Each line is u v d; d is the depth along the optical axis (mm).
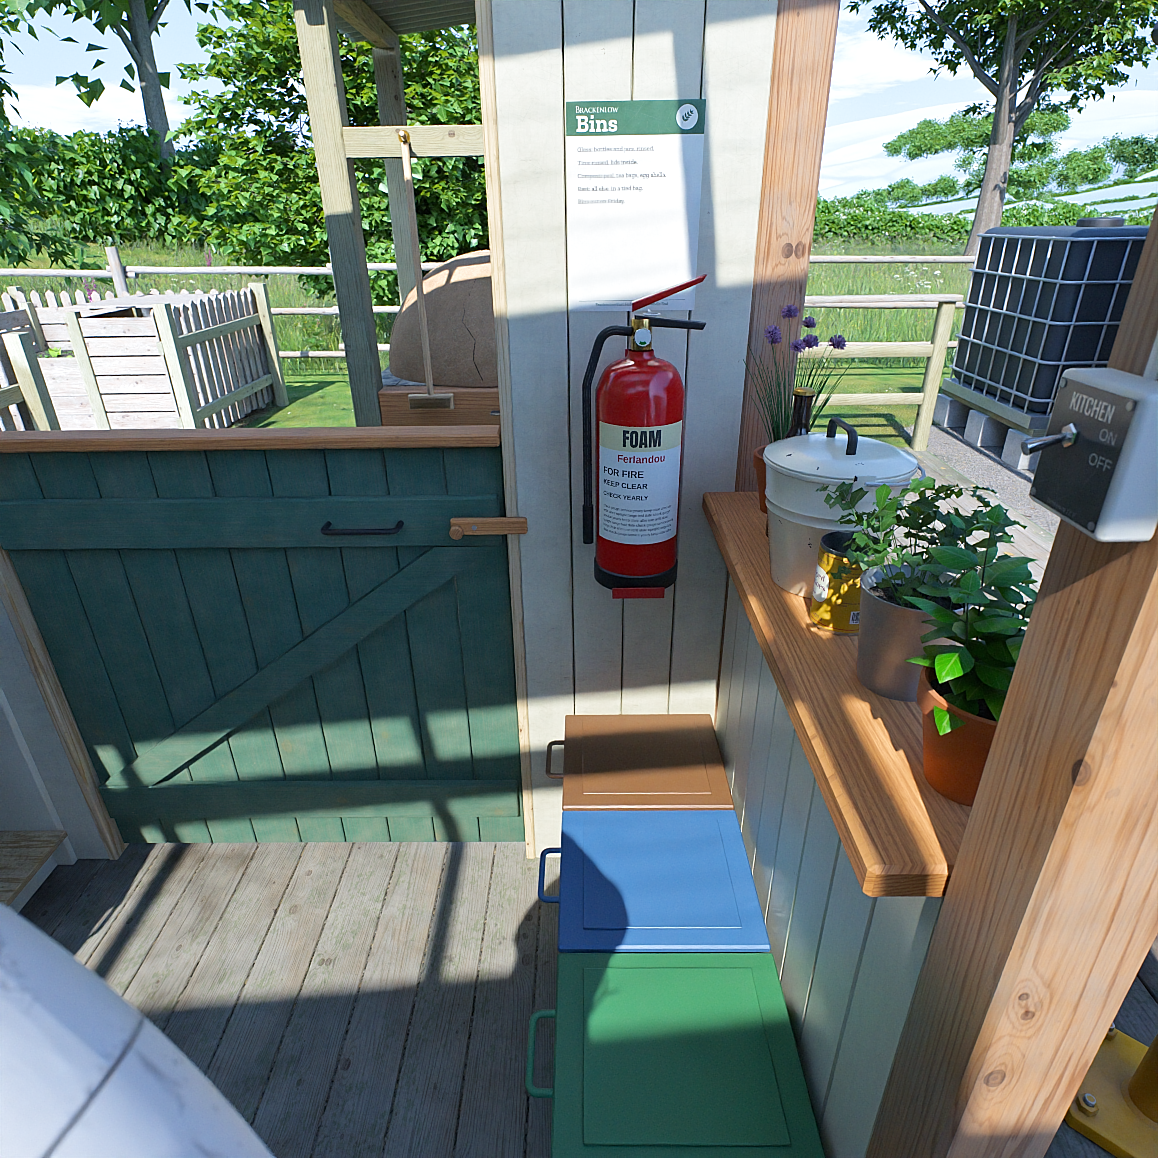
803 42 1050
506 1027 1410
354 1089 1313
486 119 1093
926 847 587
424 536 1407
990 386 4754
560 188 1136
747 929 1093
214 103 7565
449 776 1704
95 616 1520
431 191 7535
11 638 1516
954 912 558
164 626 1529
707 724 1535
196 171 7127
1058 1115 558
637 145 1108
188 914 1652
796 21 1039
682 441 1198
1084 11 15781
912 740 707
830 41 1049
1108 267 3942
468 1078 1327
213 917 1643
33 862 1645
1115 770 407
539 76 1071
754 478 1344
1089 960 478
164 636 1540
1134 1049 1326
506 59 1062
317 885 1718
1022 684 468
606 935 1087
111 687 1604
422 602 1497
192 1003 1463
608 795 1350
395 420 2494
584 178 1129
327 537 1410
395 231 3006
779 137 1103
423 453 1356
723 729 1509
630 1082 897
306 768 1698
